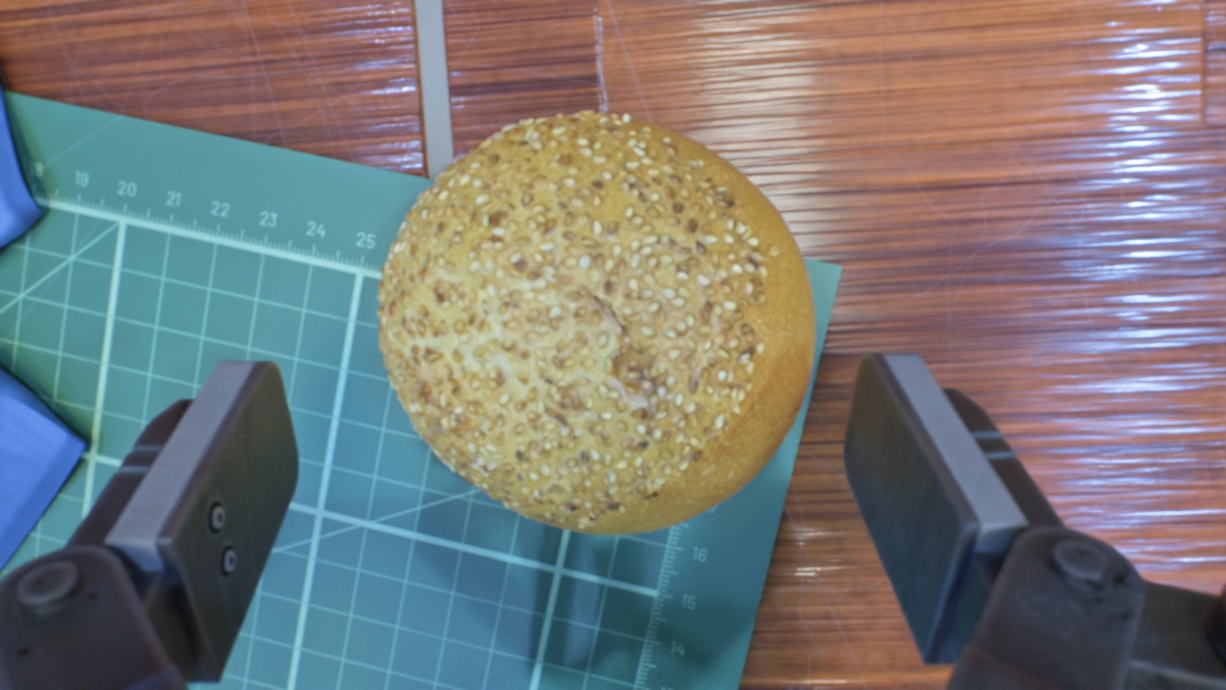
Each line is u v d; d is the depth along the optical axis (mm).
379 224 168
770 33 160
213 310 174
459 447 142
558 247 130
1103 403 162
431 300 136
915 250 162
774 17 159
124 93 173
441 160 169
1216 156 155
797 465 168
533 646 175
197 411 106
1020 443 164
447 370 135
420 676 179
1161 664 80
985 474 97
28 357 179
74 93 174
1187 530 163
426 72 168
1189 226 157
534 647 175
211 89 171
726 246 133
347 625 179
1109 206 158
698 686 173
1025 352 162
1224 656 80
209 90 171
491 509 173
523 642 176
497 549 174
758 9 159
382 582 177
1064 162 157
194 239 172
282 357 173
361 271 170
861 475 123
